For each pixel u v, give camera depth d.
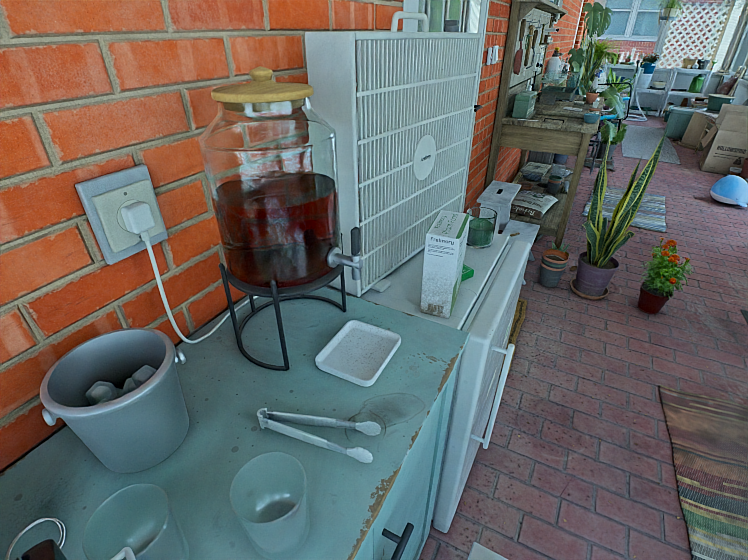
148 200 0.570
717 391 1.710
